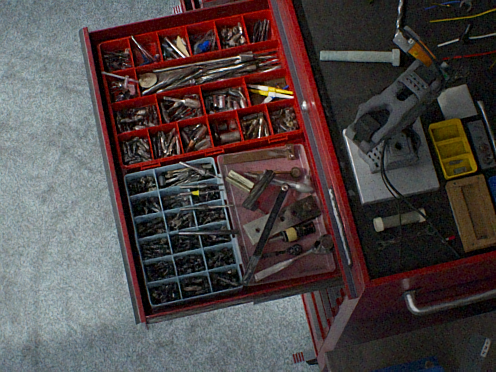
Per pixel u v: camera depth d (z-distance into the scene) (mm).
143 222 1902
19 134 2915
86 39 1966
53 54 3000
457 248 1759
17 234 2818
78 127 2924
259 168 1948
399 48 1884
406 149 1721
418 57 1720
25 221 2830
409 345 1869
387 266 1748
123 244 1834
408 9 1912
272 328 2739
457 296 1835
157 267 1872
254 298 1828
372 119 1623
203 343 2724
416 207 1783
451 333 1877
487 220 1757
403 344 1870
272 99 1985
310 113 1888
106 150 1891
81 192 2860
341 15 1905
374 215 1777
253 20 2041
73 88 2964
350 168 1805
